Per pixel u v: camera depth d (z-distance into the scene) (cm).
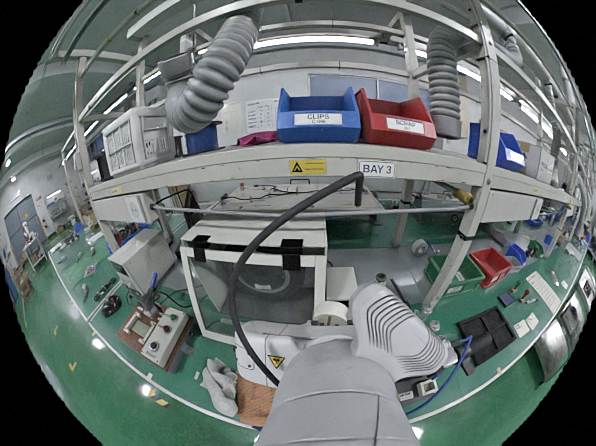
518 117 160.8
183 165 29.1
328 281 46.4
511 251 50.1
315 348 8.9
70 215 309.4
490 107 17.2
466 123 208.1
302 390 5.1
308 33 58.6
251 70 51.3
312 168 28.2
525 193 22.9
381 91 230.4
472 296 42.6
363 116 31.5
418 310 45.8
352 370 5.9
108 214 38.2
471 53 16.0
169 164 29.1
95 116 30.4
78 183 350.4
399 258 72.5
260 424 18.1
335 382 5.1
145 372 22.9
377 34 54.1
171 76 23.0
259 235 9.6
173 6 24.6
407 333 7.1
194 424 37.6
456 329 34.0
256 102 252.4
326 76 231.9
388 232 93.2
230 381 26.0
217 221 43.9
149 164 33.6
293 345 11.1
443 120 26.0
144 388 45.5
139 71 44.9
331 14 144.8
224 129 276.4
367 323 8.0
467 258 53.1
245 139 44.7
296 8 131.9
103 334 26.0
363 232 95.3
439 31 16.7
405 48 41.3
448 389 18.4
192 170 29.6
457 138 26.4
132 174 30.6
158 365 24.0
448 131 26.1
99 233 96.3
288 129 28.2
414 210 31.1
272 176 29.3
